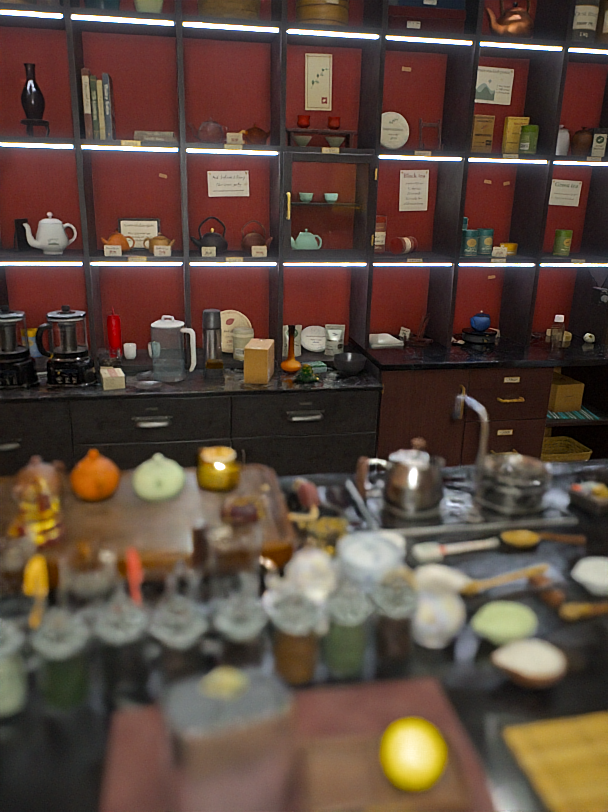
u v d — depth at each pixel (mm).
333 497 1487
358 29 2416
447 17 2479
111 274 2790
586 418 2899
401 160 2858
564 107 2912
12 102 2527
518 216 2962
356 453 2630
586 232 3083
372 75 2561
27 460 2399
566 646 1018
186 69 2598
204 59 2599
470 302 3121
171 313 2886
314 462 2609
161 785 763
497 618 1057
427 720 865
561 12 2583
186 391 2417
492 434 2782
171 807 714
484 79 2812
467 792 741
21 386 2390
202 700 741
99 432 2414
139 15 2278
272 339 2883
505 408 2754
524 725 865
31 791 755
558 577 1199
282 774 705
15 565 1099
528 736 844
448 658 986
